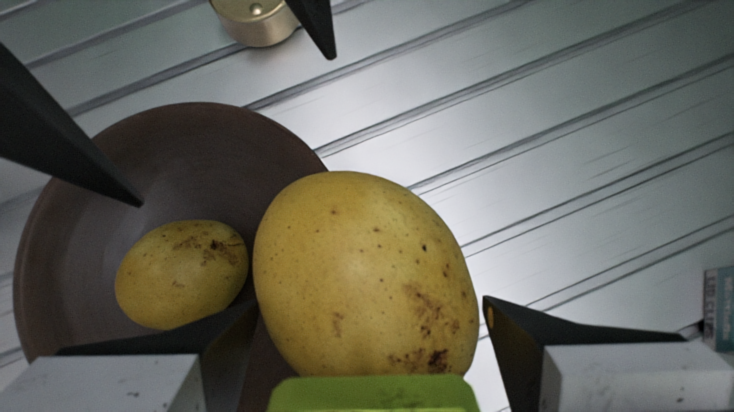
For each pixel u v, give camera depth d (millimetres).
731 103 410
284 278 161
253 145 384
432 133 414
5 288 397
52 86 438
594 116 425
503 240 403
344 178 176
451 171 410
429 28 437
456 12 440
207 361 121
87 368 110
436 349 157
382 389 83
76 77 439
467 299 169
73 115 444
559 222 392
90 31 450
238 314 155
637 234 388
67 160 140
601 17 433
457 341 161
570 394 106
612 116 412
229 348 140
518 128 412
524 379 130
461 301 166
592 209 394
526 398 129
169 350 121
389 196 170
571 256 386
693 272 379
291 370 340
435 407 78
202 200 397
